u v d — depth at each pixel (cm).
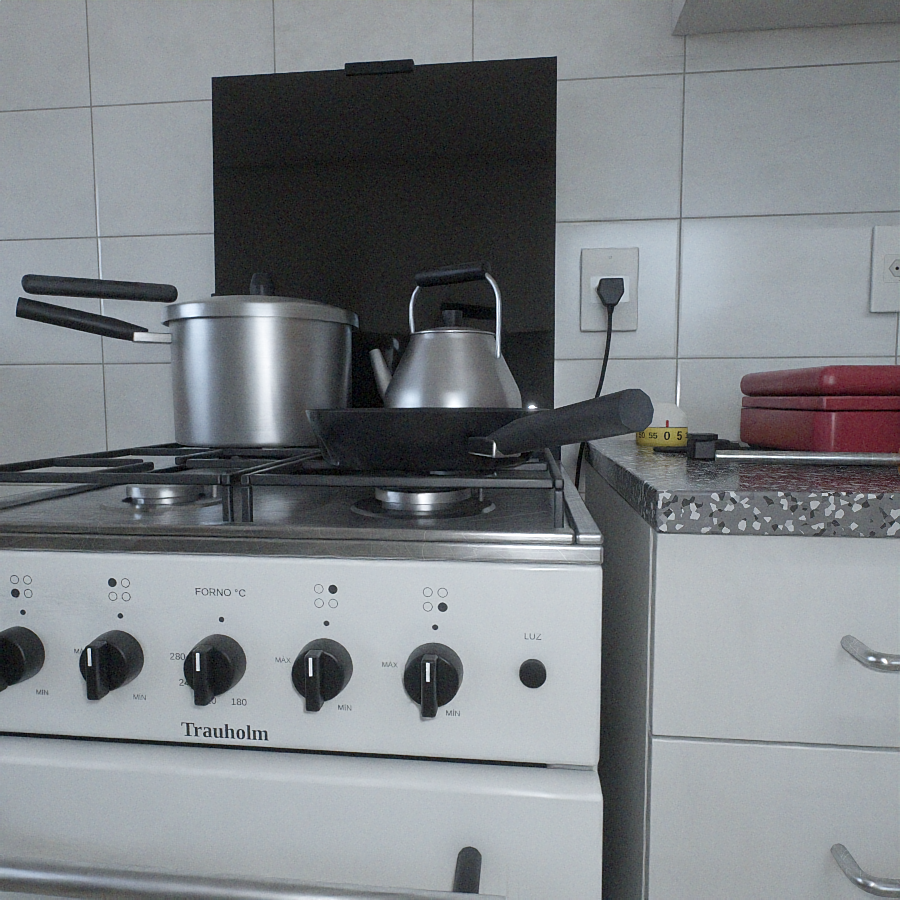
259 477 47.2
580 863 41.8
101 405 106.5
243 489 47.4
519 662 43.4
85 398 106.7
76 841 45.8
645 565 49.4
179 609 45.8
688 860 47.7
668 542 46.0
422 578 43.7
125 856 45.4
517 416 49.5
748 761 46.6
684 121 93.0
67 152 103.6
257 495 64.4
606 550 72.7
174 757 45.9
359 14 96.8
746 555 45.5
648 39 92.7
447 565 43.5
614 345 96.7
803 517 43.5
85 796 45.4
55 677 47.3
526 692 43.5
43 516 53.2
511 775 43.6
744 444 87.7
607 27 93.1
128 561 45.9
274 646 45.2
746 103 91.9
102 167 103.1
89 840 45.6
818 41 90.3
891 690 45.1
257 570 44.9
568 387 97.9
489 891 42.6
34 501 60.8
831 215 91.9
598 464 79.4
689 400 96.1
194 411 74.2
